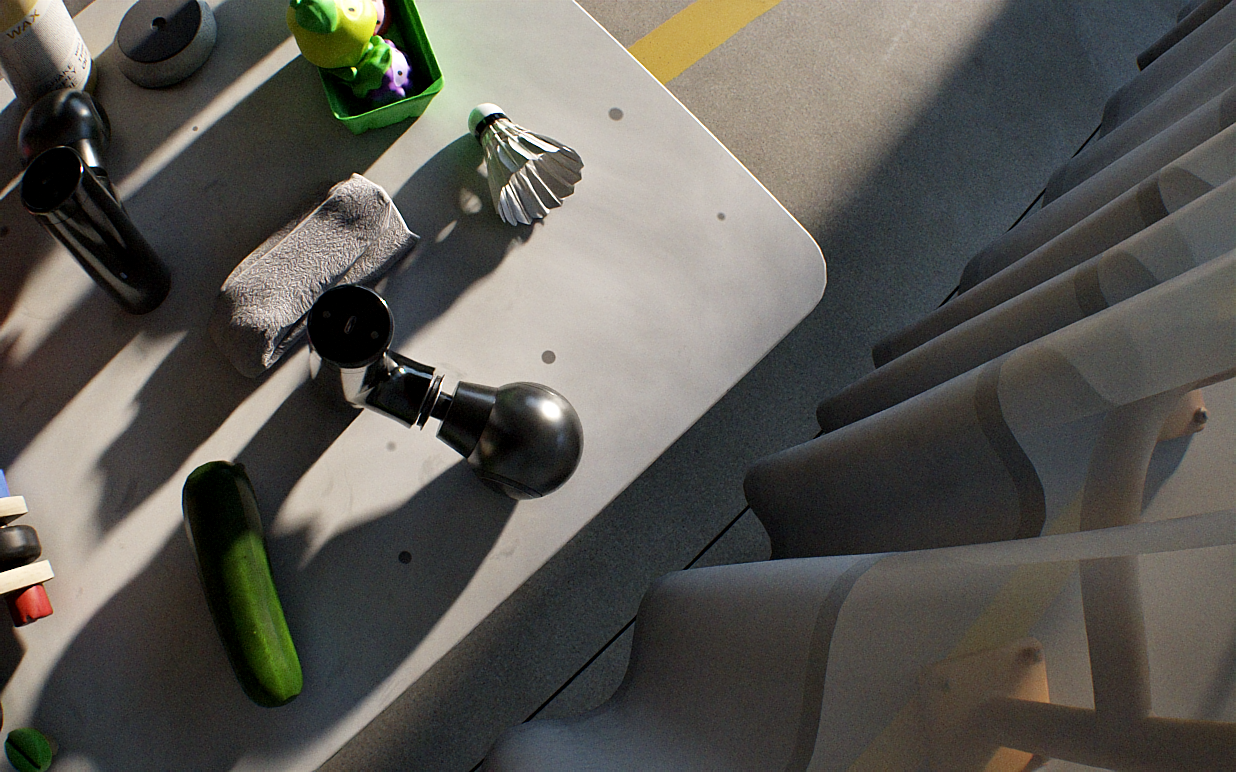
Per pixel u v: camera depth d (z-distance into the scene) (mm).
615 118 637
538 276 603
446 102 618
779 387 1409
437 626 545
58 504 516
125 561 518
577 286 606
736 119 1498
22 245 544
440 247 595
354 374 438
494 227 605
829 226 1484
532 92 631
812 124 1522
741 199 640
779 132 1507
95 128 520
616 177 627
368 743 1195
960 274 1511
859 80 1561
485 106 596
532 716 1246
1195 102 1071
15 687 484
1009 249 1283
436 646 542
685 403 601
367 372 445
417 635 541
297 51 608
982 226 1541
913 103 1572
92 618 506
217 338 529
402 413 513
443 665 1237
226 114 589
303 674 524
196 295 561
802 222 1477
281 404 556
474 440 517
